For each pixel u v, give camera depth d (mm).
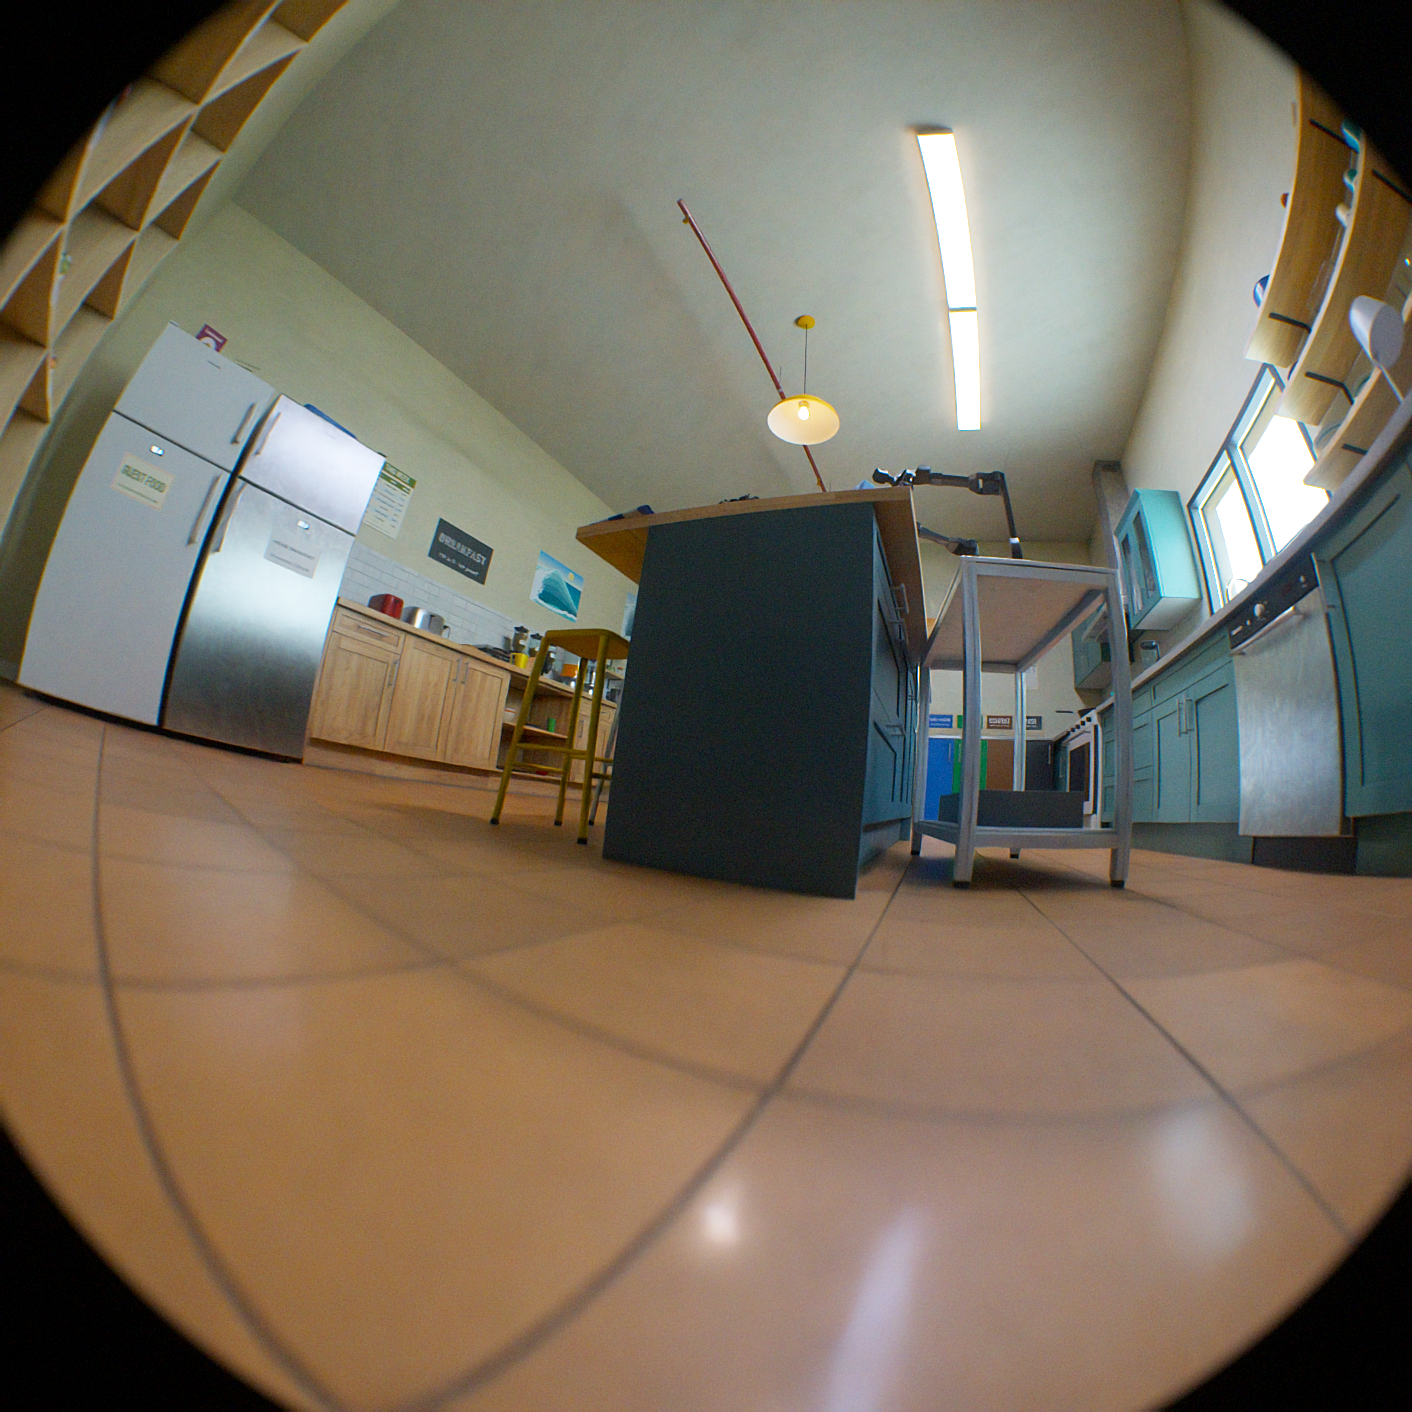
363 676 2471
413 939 404
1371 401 447
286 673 1889
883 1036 335
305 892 425
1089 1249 78
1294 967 266
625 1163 169
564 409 3925
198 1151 62
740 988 438
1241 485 1624
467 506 3754
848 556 1128
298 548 1900
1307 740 792
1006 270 2090
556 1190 140
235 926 274
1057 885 1116
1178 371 1983
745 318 2639
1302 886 604
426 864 739
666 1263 106
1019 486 4158
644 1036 315
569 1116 201
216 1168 61
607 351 3255
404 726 2737
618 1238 117
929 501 4720
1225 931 473
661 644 1264
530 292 2662
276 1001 206
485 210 1959
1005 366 2849
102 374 904
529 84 1171
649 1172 165
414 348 2998
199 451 1312
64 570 776
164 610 1279
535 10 714
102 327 393
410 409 3097
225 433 1415
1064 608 1448
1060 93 854
